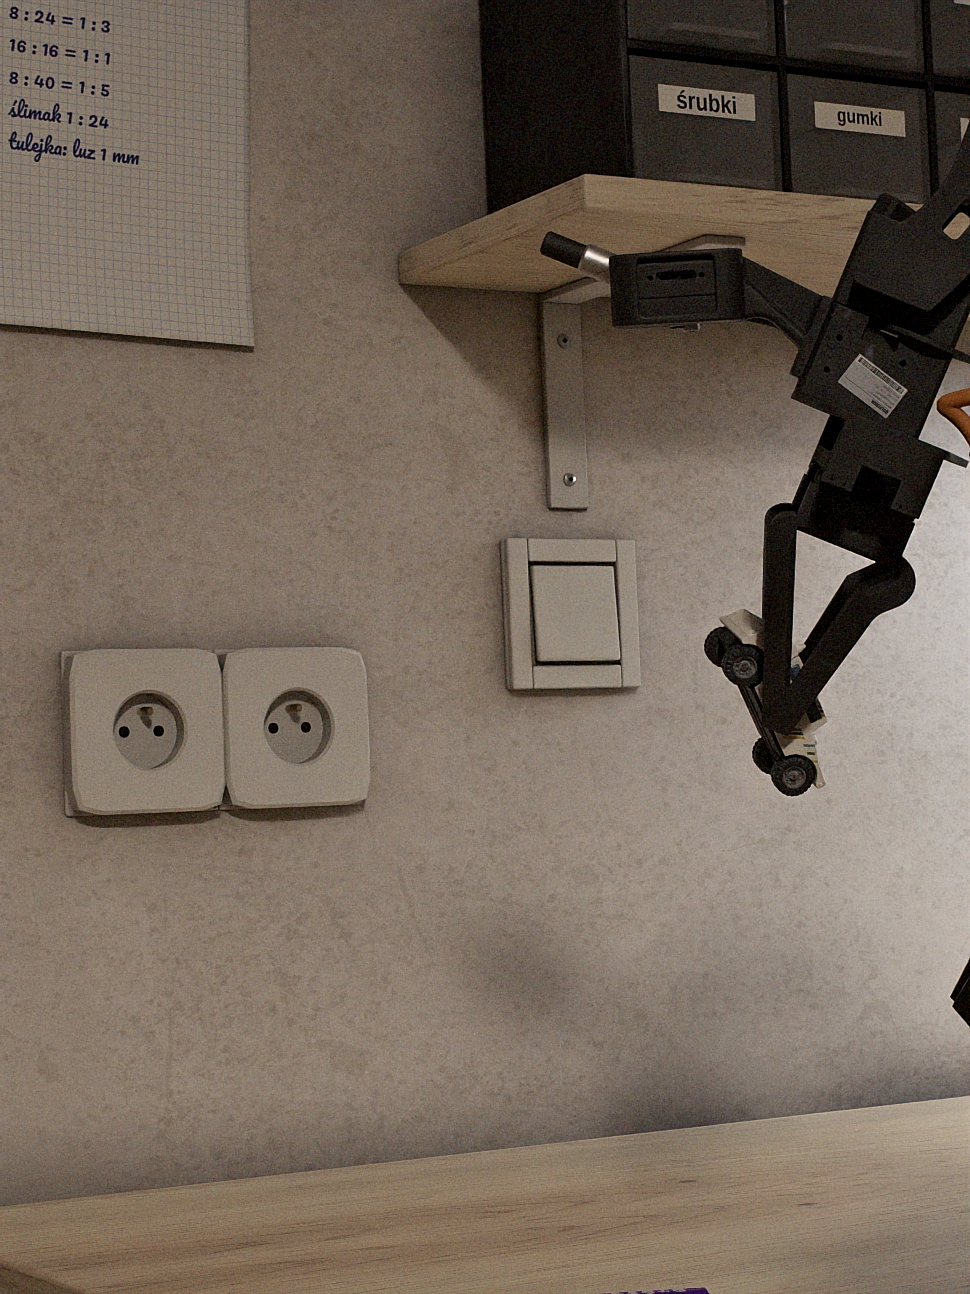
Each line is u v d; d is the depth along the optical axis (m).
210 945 1.405
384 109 1.491
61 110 1.397
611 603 1.526
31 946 1.357
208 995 1.402
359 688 1.441
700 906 1.555
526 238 1.376
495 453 1.510
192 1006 1.397
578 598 1.516
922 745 1.642
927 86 1.475
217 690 1.401
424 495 1.486
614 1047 1.520
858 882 1.611
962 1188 1.250
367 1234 1.186
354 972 1.444
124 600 1.395
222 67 1.443
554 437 1.524
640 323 0.949
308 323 1.458
